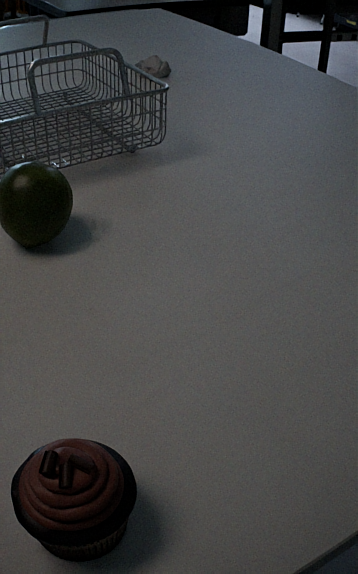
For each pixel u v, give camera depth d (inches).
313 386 14.98
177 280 18.39
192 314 17.12
